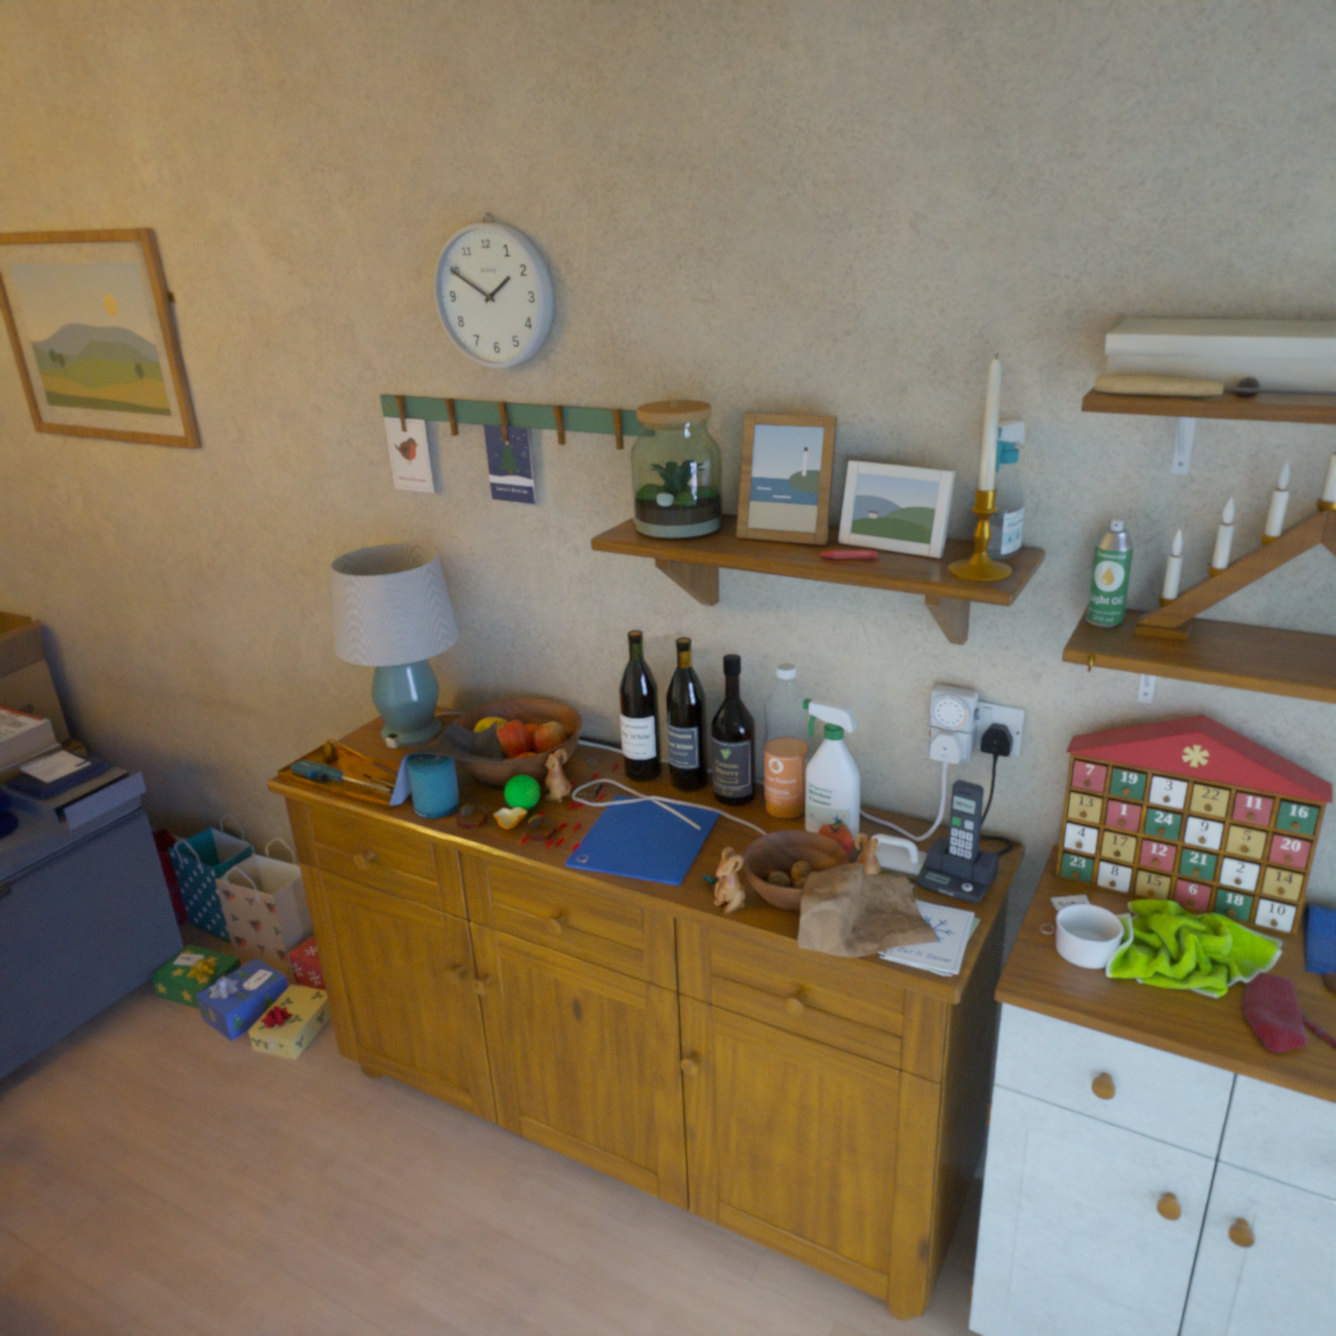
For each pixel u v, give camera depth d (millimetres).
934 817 1931
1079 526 1618
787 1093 1786
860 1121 1728
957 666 1800
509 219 1900
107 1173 2265
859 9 1503
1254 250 1384
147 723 3099
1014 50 1431
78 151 2365
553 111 1784
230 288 2295
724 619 1993
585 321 1902
